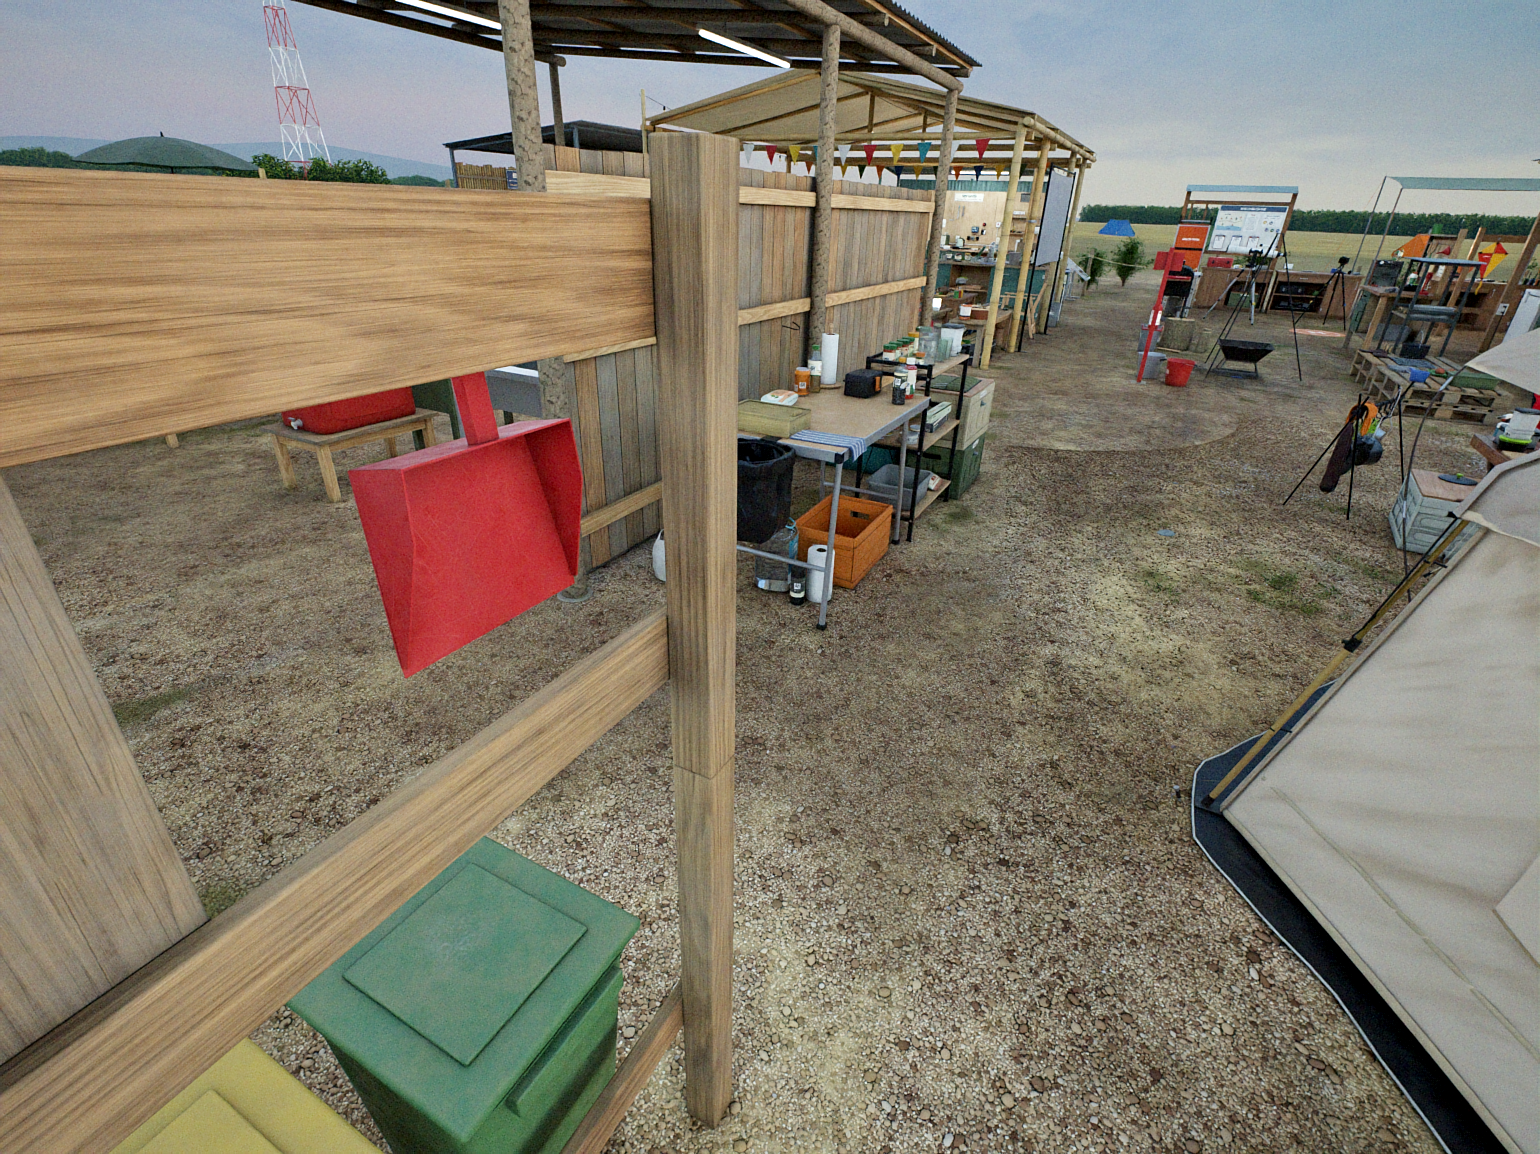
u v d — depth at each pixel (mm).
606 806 2036
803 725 2385
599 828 1963
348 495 4068
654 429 3447
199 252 382
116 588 3044
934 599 3197
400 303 487
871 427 2871
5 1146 400
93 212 342
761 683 2588
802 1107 1369
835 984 1589
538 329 597
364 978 1024
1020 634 2952
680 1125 1336
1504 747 1469
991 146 8434
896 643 2859
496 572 732
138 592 3020
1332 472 4136
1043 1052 1474
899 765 2227
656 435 3472
